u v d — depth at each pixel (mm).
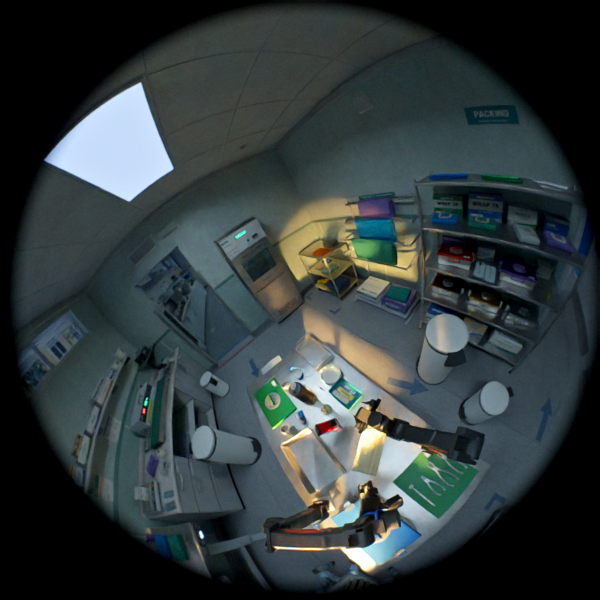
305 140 1609
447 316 978
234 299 2602
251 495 888
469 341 1105
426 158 859
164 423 1027
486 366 941
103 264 1204
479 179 489
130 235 1375
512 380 659
